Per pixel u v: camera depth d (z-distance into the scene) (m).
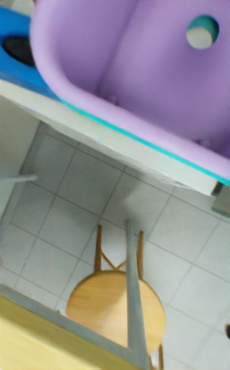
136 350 0.247
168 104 0.354
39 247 0.977
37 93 0.398
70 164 0.906
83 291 0.485
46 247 0.973
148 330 0.478
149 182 0.874
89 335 0.242
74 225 0.941
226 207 0.661
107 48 0.307
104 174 0.893
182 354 0.961
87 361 0.177
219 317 0.916
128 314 0.316
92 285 0.480
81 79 0.266
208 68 0.339
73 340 0.190
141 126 0.181
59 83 0.184
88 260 0.956
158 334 0.476
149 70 0.350
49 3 0.177
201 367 0.958
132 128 0.182
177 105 0.352
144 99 0.357
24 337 0.178
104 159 0.885
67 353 0.176
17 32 0.327
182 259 0.901
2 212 0.881
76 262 0.964
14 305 0.197
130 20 0.334
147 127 0.180
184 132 0.356
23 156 0.824
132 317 0.304
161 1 0.334
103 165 0.889
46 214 0.951
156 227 0.896
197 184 0.394
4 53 0.331
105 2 0.245
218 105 0.344
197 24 0.357
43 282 0.999
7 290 0.251
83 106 0.184
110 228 0.922
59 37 0.200
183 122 0.354
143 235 0.908
